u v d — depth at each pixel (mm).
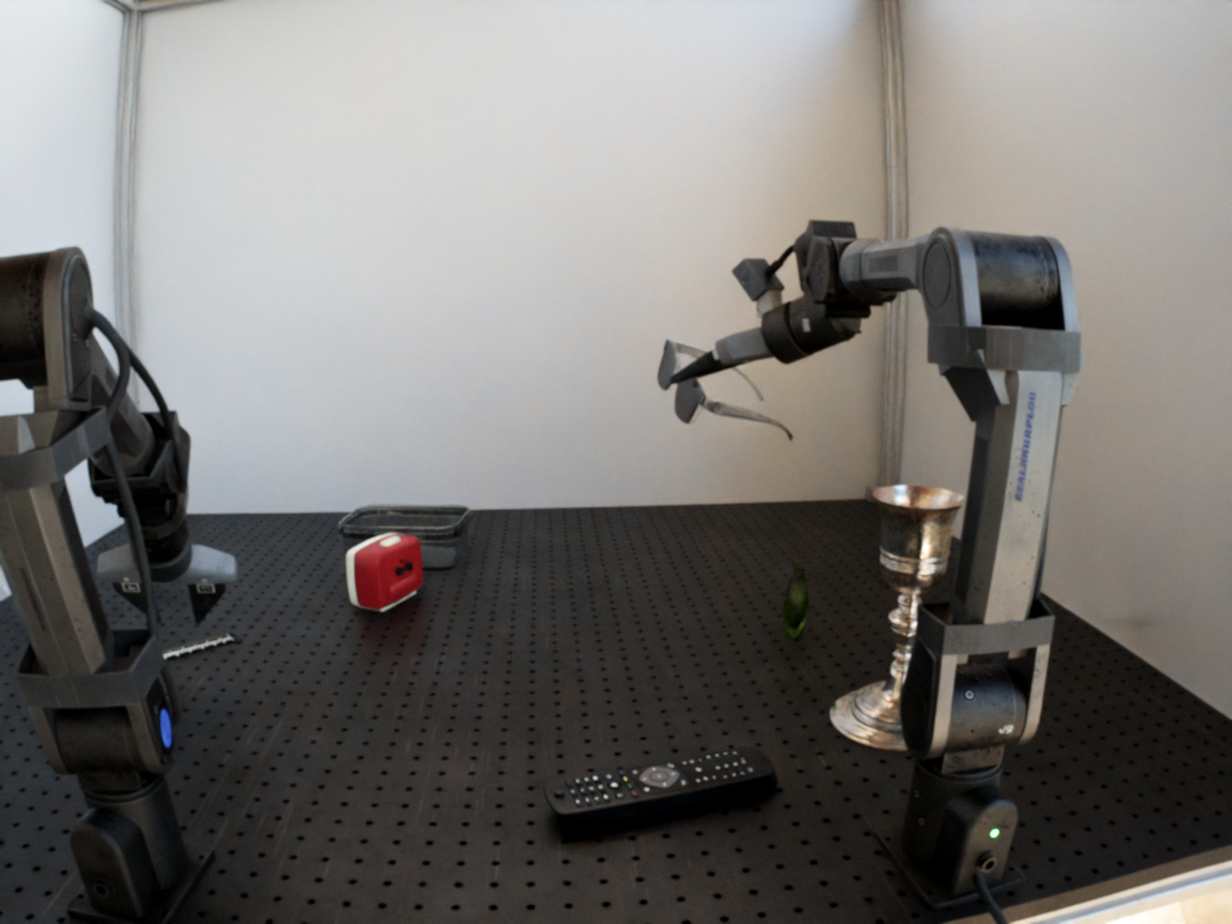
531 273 1482
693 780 637
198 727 730
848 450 1594
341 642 951
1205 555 732
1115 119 831
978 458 477
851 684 841
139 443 571
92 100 1222
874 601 1073
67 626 410
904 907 495
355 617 1029
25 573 385
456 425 1525
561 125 1434
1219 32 637
